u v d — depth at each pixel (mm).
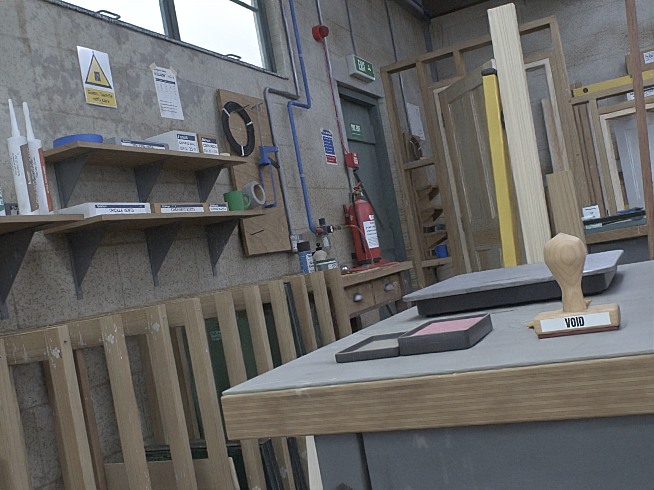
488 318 623
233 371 2066
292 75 3939
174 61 2937
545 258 541
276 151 3428
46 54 2296
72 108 2359
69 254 2233
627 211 2812
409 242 5263
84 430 1562
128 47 2681
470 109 4758
